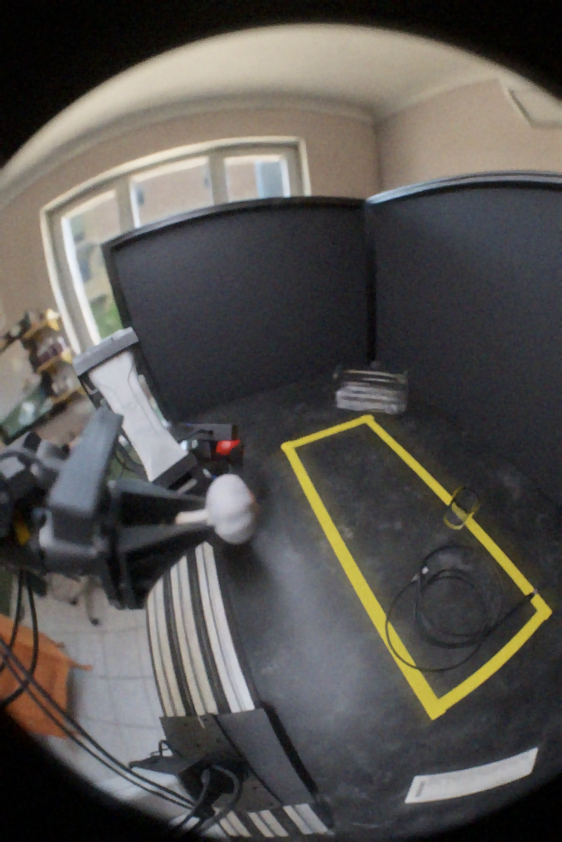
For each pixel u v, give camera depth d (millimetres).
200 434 407
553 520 388
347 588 380
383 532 461
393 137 656
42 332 700
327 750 150
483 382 569
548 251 243
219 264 618
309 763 129
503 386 509
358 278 824
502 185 229
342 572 405
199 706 183
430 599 339
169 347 709
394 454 630
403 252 629
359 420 761
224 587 378
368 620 329
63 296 722
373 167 905
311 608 356
